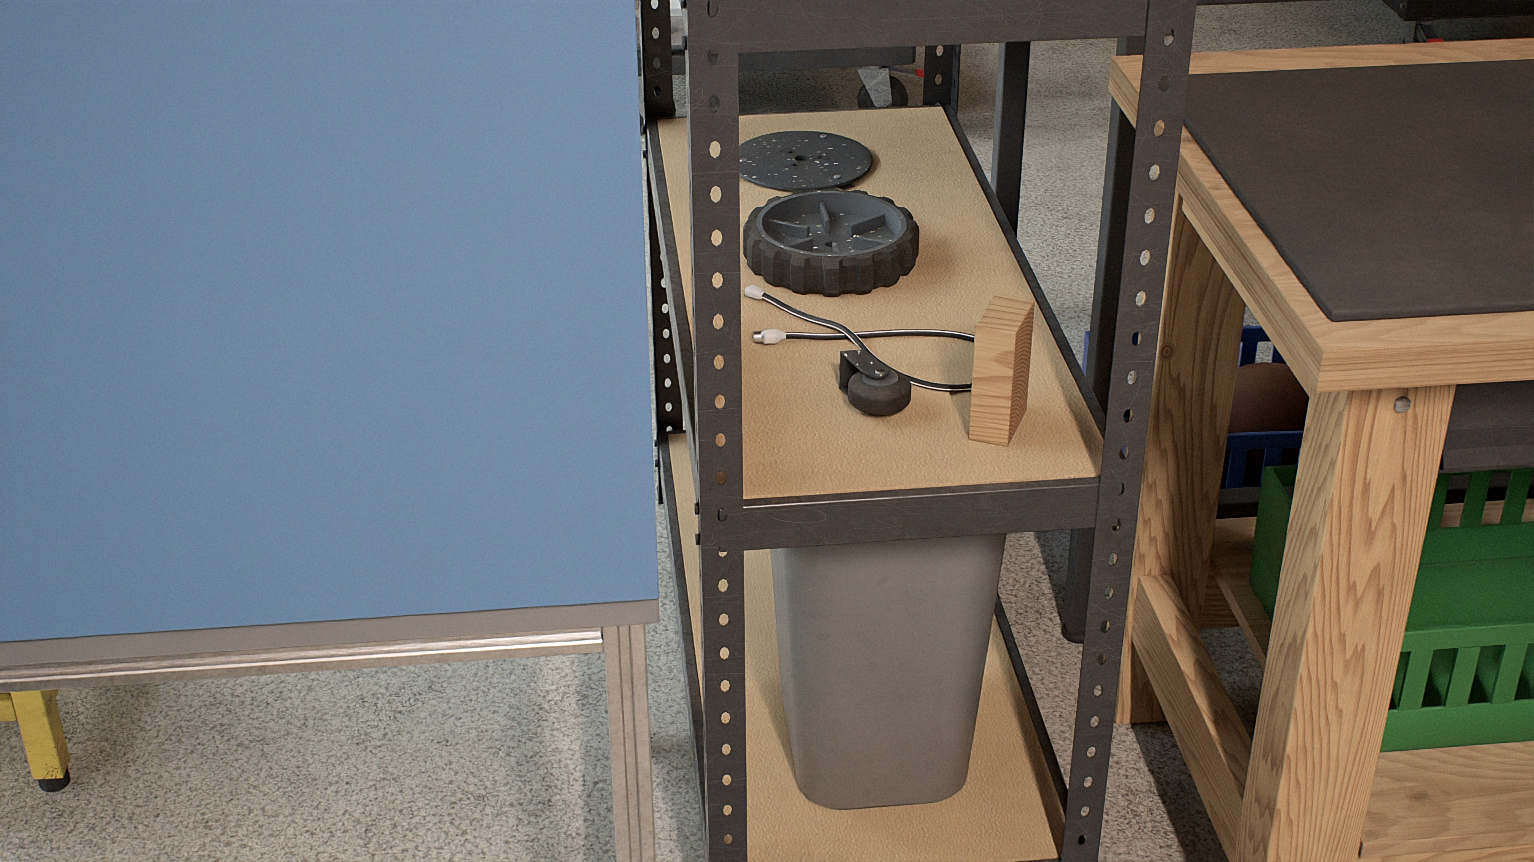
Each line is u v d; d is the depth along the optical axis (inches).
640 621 54.19
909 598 74.92
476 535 51.85
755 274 82.50
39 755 86.96
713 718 72.48
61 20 43.55
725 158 60.83
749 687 88.14
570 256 47.88
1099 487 69.01
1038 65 164.12
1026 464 69.91
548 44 45.02
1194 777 80.75
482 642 54.81
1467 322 59.50
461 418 49.94
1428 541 85.67
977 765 83.62
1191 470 84.66
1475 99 73.62
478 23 44.59
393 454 50.29
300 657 54.29
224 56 44.37
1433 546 85.85
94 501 50.08
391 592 52.52
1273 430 105.29
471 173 46.48
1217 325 80.97
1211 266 79.47
